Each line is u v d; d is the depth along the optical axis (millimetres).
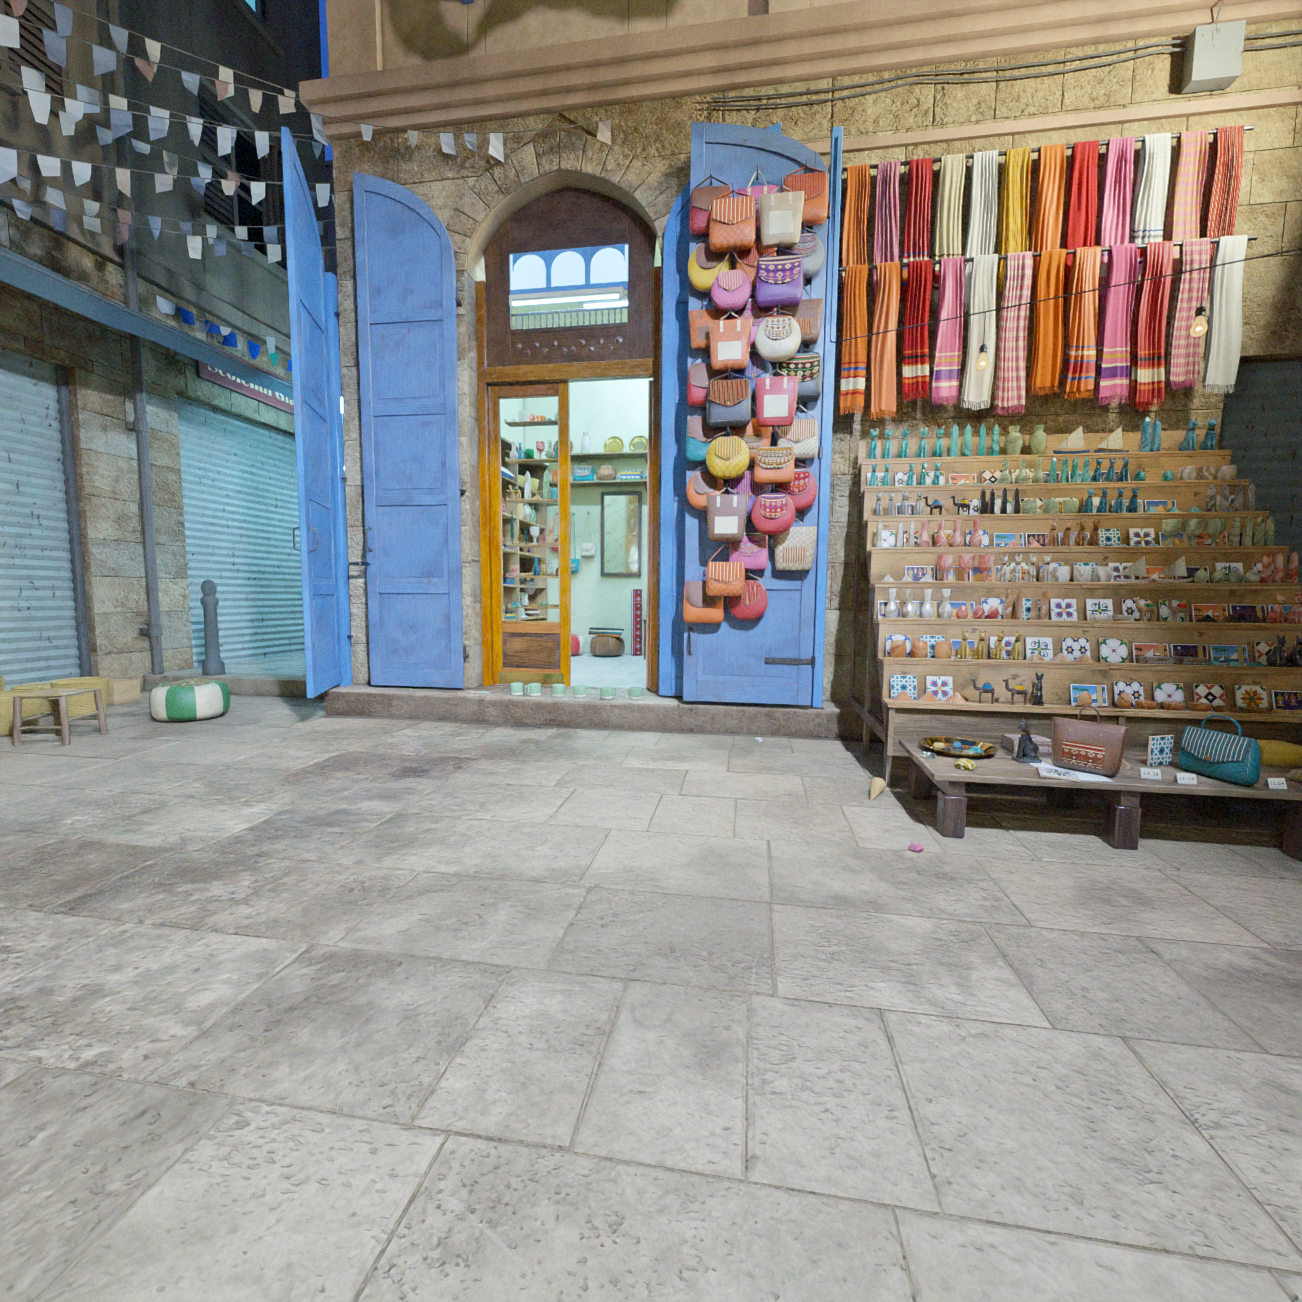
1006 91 3510
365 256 4118
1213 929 1599
